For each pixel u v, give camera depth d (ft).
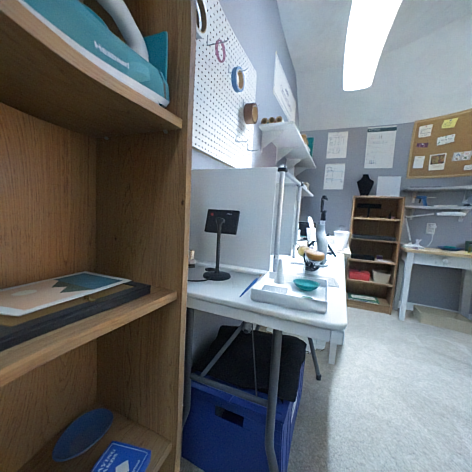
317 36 6.757
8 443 1.695
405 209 8.683
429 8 6.553
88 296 1.286
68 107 1.327
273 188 2.574
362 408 4.086
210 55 3.305
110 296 1.358
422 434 3.898
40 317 1.060
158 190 1.691
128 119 1.454
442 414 4.339
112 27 1.752
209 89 3.363
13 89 1.248
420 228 8.539
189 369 2.551
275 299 1.796
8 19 0.845
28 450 1.789
